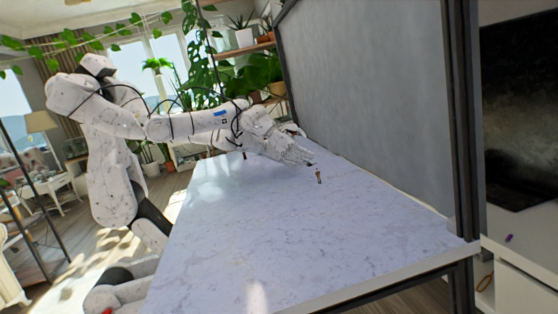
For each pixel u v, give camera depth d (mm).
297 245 688
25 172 2206
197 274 669
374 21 722
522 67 933
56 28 4181
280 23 1685
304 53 1377
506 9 1100
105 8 4124
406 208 727
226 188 1214
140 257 2221
